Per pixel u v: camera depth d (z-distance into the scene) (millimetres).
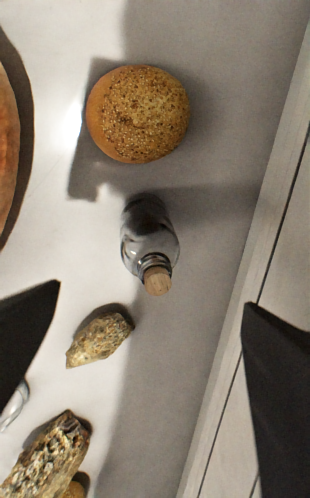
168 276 154
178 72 226
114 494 288
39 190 195
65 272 216
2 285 195
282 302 134
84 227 217
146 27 206
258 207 283
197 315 286
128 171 225
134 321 254
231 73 247
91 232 220
